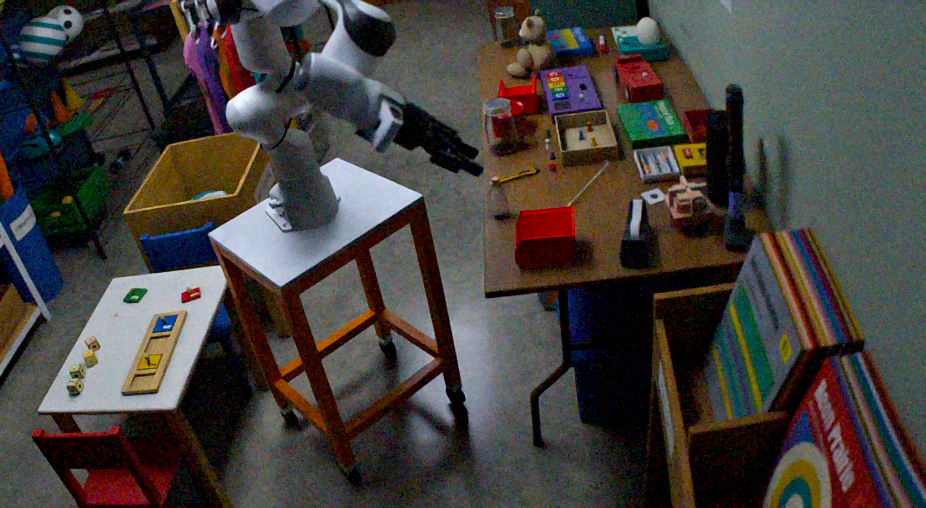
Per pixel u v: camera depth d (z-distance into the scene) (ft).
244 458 8.101
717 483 3.687
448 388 7.647
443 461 7.214
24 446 9.349
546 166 6.178
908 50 2.178
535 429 6.838
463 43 15.446
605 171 5.845
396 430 7.746
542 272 5.136
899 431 2.488
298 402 7.550
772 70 4.062
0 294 11.363
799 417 3.183
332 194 6.674
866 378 2.782
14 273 11.638
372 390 8.329
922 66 2.106
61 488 8.536
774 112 4.206
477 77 13.895
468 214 10.427
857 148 2.839
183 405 9.102
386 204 6.524
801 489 2.971
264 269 6.305
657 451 5.045
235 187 10.353
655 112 6.145
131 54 21.836
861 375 2.814
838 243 3.284
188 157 10.248
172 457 7.123
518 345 8.127
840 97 2.951
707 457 3.589
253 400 8.802
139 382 6.958
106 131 17.592
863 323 2.965
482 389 7.798
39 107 14.095
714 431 3.472
